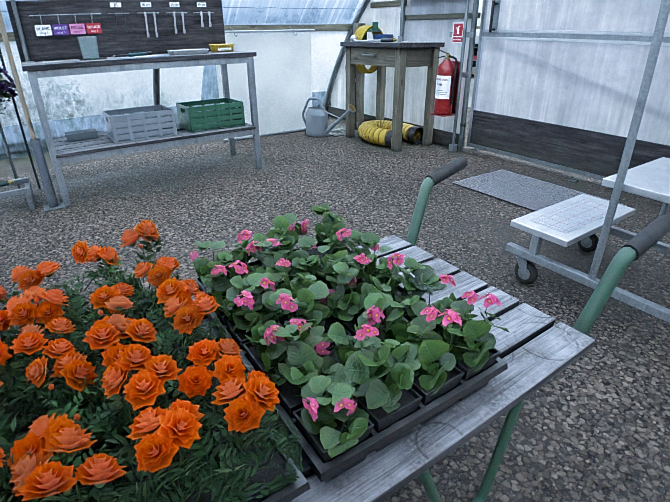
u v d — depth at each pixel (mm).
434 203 2589
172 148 3920
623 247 818
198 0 3085
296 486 501
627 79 2578
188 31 3127
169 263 709
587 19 2671
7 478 437
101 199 2722
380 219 2377
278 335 577
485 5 3236
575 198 1922
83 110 3766
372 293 706
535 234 1628
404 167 3275
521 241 2115
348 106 3955
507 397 688
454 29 3409
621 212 1771
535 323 863
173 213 2489
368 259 759
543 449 1054
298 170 3228
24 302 604
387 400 551
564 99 2939
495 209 2496
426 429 635
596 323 1512
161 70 3855
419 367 584
